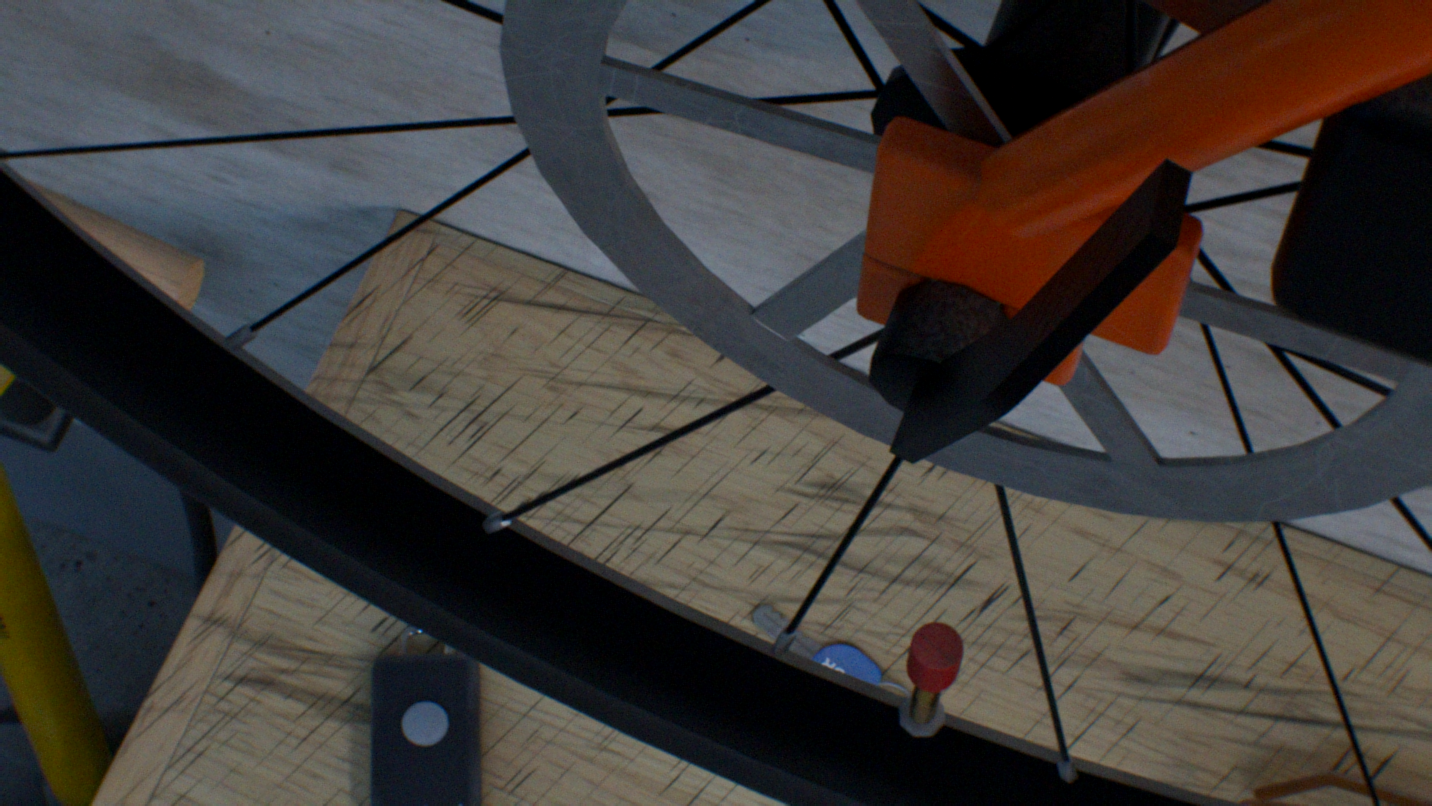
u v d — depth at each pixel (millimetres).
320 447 725
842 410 539
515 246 1205
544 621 746
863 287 469
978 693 1123
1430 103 382
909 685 1124
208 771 1101
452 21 1085
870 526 1153
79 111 1246
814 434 1170
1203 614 1140
